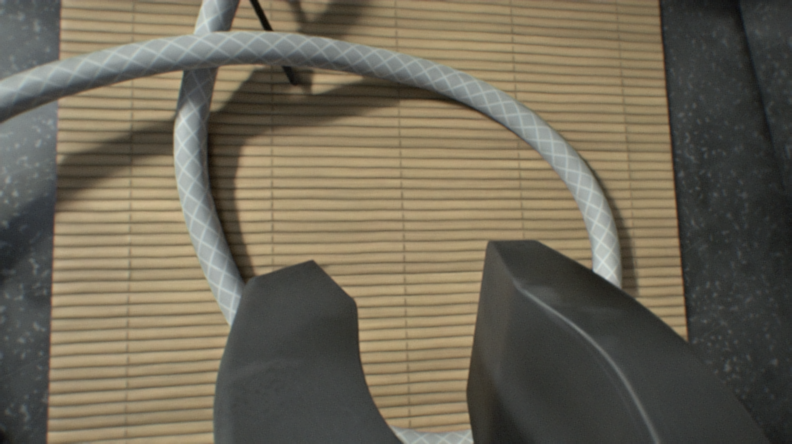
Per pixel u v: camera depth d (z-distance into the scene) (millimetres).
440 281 249
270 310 114
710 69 293
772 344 282
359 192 246
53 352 217
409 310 245
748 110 294
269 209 238
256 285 124
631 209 271
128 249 226
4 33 230
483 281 150
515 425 135
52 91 196
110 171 228
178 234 230
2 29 230
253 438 84
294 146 243
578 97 272
